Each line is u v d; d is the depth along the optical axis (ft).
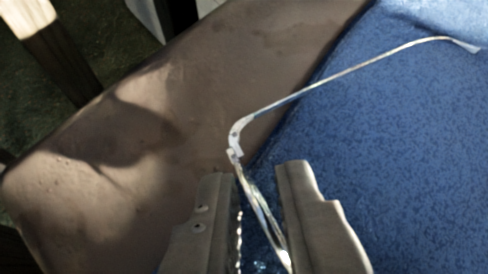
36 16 0.813
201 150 0.526
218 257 0.244
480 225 0.469
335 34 0.644
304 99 0.569
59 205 0.469
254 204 0.342
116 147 0.522
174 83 0.582
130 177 0.499
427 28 0.655
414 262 0.445
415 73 0.604
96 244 0.446
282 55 0.617
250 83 0.588
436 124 0.555
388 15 0.665
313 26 0.651
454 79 0.600
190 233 0.278
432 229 0.468
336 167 0.516
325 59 0.609
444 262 0.443
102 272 0.427
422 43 0.637
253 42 0.629
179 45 0.622
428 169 0.516
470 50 0.593
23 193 0.473
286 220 0.284
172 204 0.483
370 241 0.461
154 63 0.602
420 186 0.502
